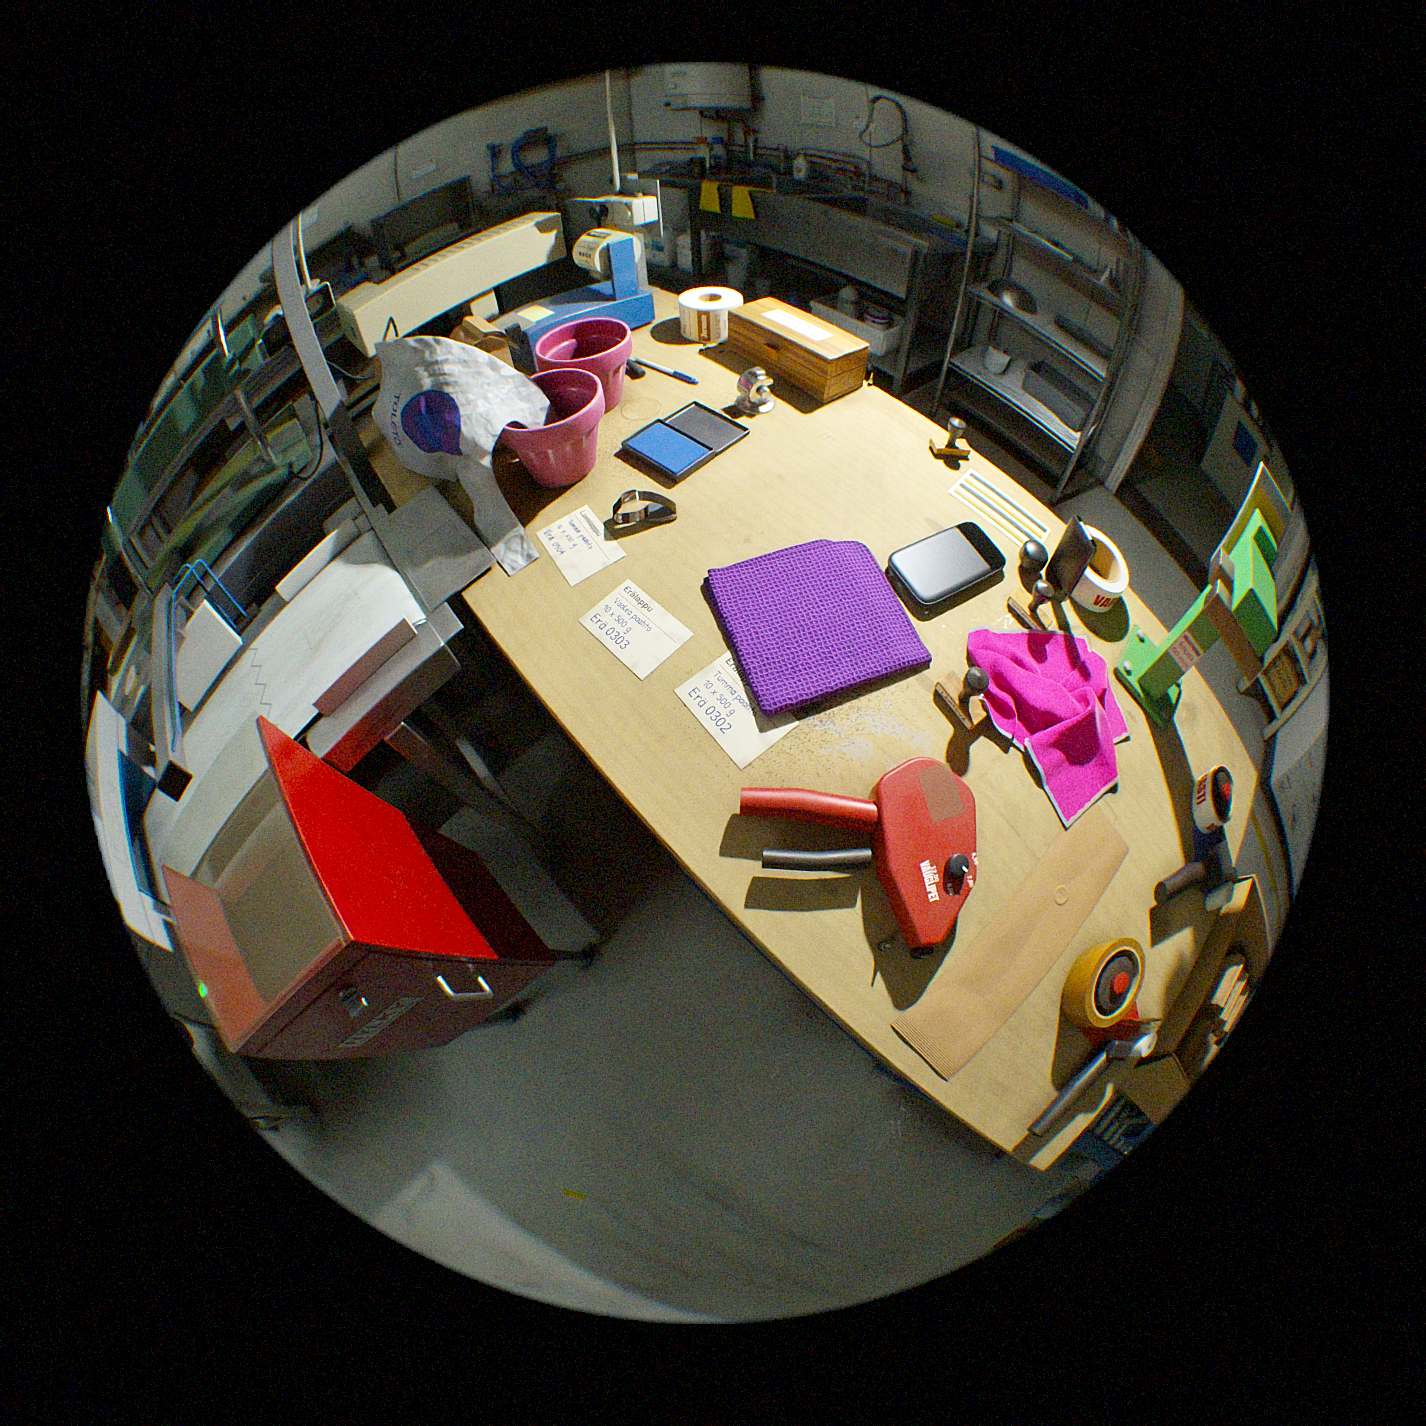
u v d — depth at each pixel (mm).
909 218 1541
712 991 1222
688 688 595
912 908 454
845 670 585
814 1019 1180
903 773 507
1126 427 1607
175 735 367
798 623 611
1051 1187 736
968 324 1890
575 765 1471
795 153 1435
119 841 308
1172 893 422
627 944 1276
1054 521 694
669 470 715
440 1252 652
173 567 656
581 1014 1198
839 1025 1003
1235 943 442
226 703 593
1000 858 506
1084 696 540
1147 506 1888
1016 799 531
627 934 1287
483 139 1386
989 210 1260
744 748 566
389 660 612
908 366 1884
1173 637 487
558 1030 1178
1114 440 1719
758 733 573
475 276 794
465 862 887
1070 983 424
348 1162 844
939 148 1055
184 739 569
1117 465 1786
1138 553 1761
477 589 661
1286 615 230
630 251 746
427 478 760
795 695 570
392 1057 1103
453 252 723
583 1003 1211
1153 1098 334
